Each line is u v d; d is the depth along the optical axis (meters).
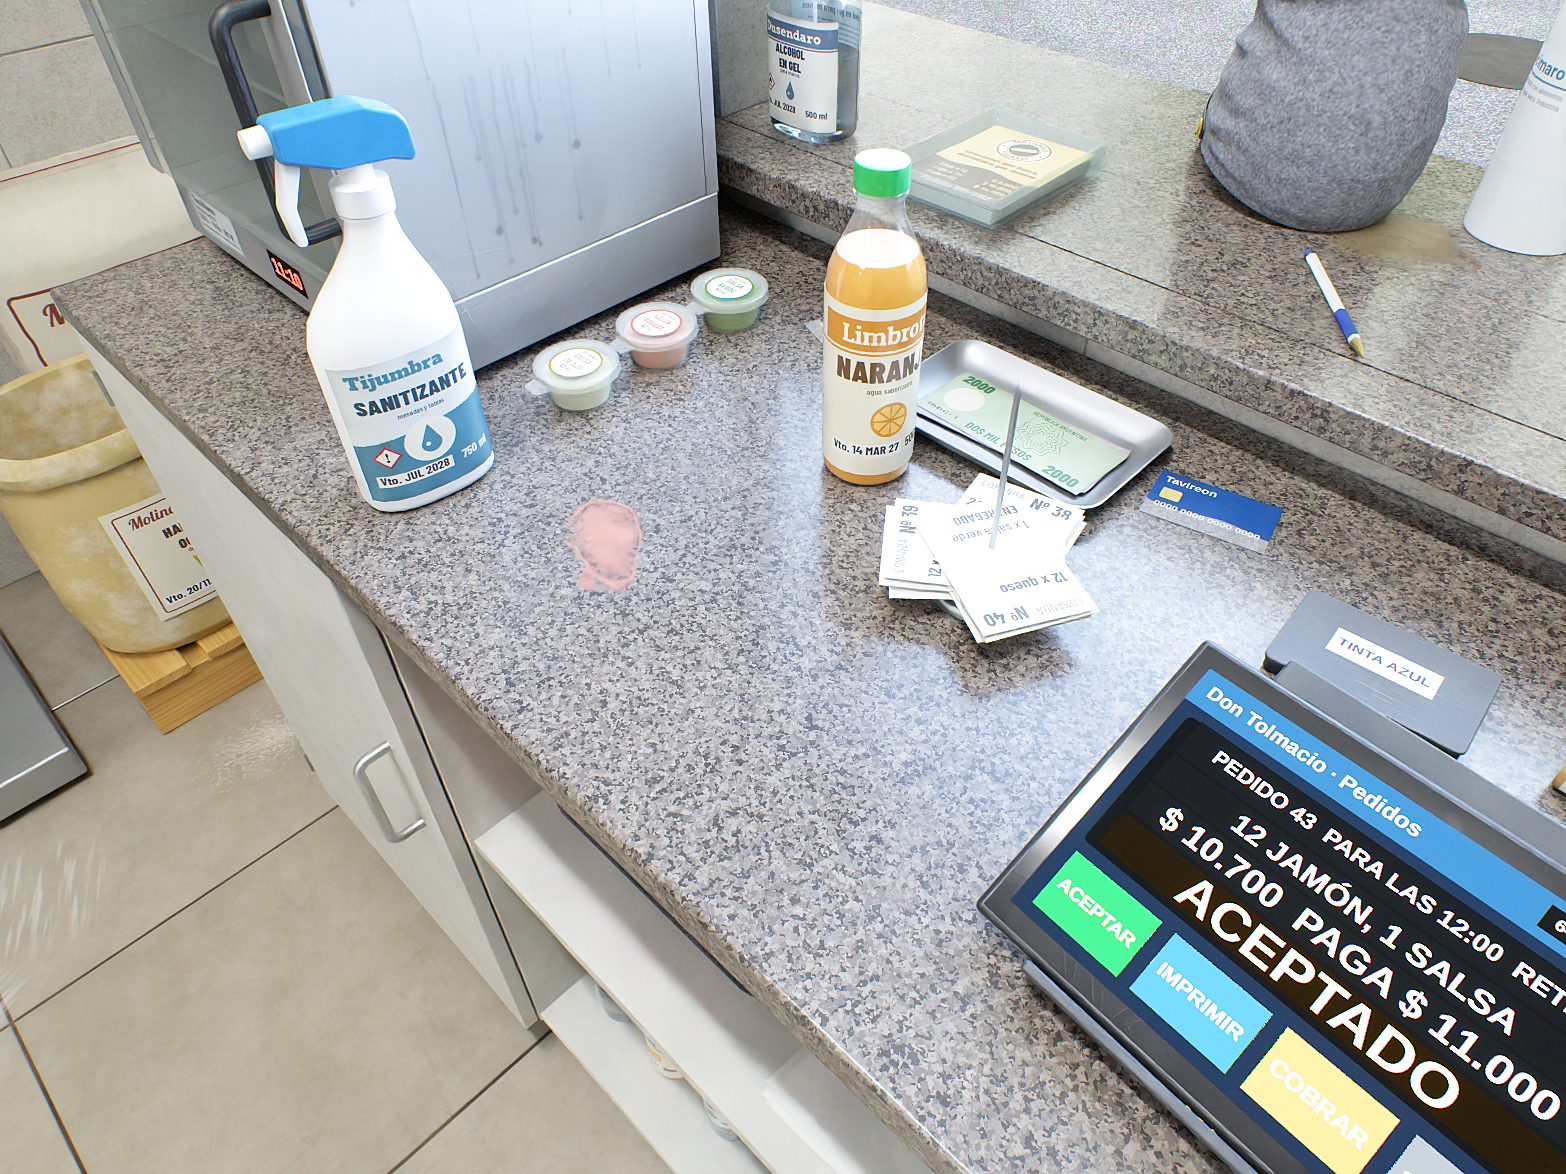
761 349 0.885
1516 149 0.800
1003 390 0.828
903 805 0.558
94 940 1.462
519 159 0.777
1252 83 0.823
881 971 0.492
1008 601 0.625
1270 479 0.754
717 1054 0.855
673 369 0.863
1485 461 0.639
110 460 1.441
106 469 1.446
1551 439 0.654
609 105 0.810
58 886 1.522
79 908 1.497
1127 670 0.625
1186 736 0.495
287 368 0.869
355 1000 1.398
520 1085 1.318
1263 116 0.820
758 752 0.583
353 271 0.629
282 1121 1.289
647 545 0.708
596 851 0.991
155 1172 1.249
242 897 1.507
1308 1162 0.405
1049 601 0.625
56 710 1.759
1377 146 0.793
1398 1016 0.417
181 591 1.613
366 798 0.924
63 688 1.793
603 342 0.895
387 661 0.813
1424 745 0.468
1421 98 0.779
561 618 0.659
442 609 0.666
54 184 1.601
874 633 0.648
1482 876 0.430
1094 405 0.803
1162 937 0.459
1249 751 0.483
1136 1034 0.445
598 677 0.624
